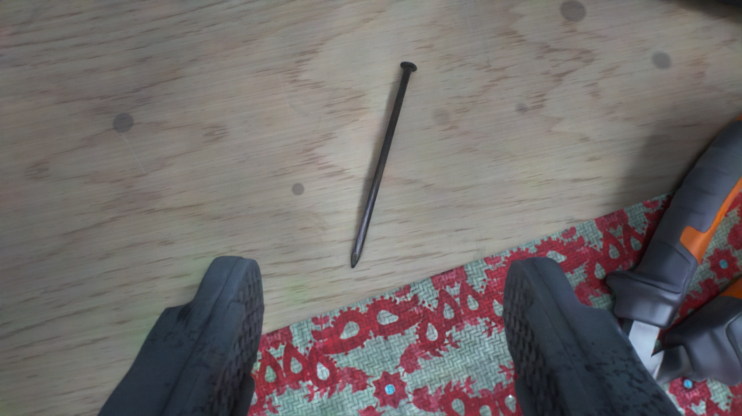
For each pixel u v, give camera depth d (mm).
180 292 210
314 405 197
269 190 222
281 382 199
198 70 238
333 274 212
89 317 207
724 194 194
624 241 215
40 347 203
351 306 207
